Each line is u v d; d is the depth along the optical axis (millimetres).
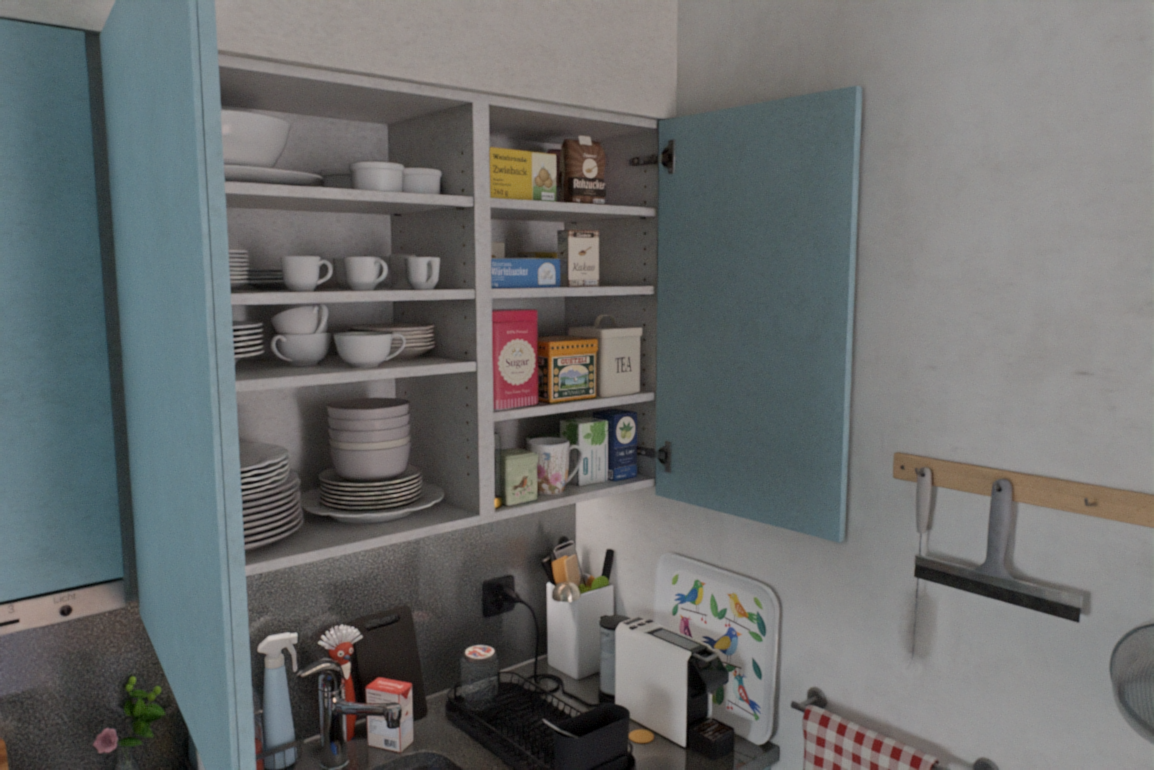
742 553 1767
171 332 827
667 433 1845
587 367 1768
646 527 1975
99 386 1165
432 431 1712
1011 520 1351
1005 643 1375
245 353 1400
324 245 1684
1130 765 1252
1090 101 1219
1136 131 1179
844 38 1497
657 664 1761
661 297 1824
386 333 1521
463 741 1754
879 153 1466
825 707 1645
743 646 1775
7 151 1074
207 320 685
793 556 1672
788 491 1627
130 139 962
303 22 1292
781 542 1690
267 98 1477
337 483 1542
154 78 803
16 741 1427
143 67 851
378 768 1670
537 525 2086
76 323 1140
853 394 1543
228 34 1226
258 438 1639
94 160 1154
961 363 1390
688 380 1788
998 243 1330
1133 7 1170
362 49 1355
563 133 1861
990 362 1355
